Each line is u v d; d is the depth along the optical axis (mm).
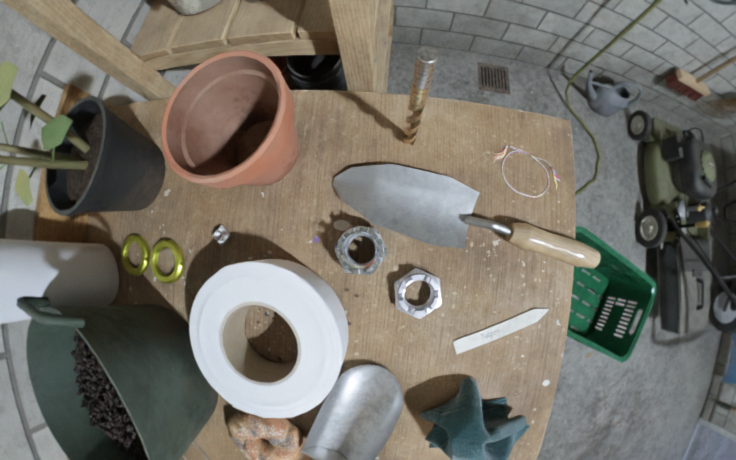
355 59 320
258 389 225
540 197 296
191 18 324
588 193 1167
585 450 1032
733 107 790
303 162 299
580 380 1080
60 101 219
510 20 969
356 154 300
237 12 322
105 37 241
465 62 1227
